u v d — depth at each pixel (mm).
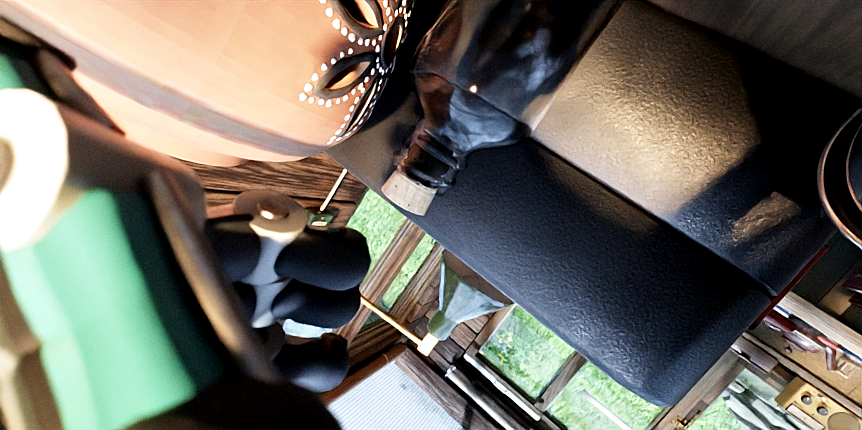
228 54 83
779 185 129
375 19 104
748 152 132
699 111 136
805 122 127
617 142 145
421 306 2123
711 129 135
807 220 128
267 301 61
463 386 2178
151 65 81
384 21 107
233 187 563
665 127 140
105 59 80
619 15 145
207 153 118
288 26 87
